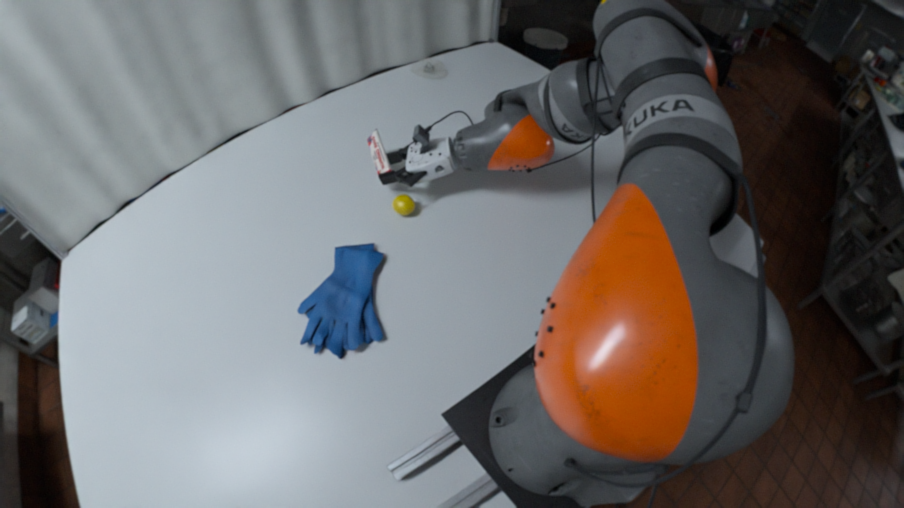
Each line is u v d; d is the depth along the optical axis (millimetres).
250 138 1019
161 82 730
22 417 906
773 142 2353
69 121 591
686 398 168
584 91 491
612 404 189
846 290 1184
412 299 717
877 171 1970
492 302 713
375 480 525
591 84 489
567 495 467
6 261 975
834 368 1173
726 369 162
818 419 1039
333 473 529
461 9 1182
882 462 809
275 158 957
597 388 195
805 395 1126
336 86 1151
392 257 771
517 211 840
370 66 1183
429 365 643
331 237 800
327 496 504
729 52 1543
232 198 875
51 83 488
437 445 540
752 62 3651
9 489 647
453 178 899
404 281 739
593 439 205
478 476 531
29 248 1061
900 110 1650
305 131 1021
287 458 537
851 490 788
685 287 190
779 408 158
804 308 1407
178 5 618
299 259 768
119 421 527
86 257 770
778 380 156
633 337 191
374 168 921
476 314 699
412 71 1209
